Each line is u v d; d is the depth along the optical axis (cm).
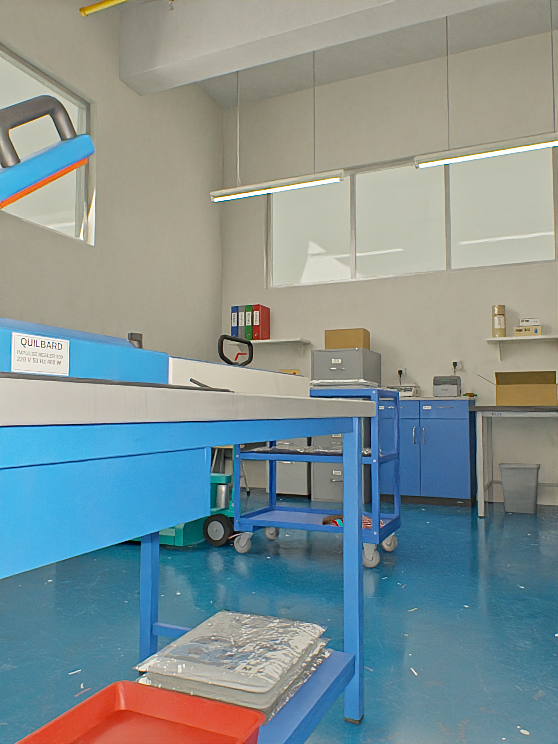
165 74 490.0
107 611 232.1
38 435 58.7
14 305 393.2
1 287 384.2
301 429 121.1
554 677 175.1
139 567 297.7
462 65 554.6
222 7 458.7
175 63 474.5
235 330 605.1
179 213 574.5
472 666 182.6
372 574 285.8
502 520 429.2
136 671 178.6
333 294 593.0
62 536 65.6
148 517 79.6
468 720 150.6
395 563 306.6
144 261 522.3
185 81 500.3
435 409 500.0
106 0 392.0
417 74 571.7
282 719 117.7
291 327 609.6
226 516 348.5
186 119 590.2
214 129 640.4
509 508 465.5
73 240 444.1
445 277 549.0
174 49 475.1
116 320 486.2
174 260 564.7
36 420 53.4
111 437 68.5
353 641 150.1
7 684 169.9
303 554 325.6
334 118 604.3
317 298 599.8
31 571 289.9
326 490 516.9
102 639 203.6
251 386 131.2
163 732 112.4
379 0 406.4
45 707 156.8
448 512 463.0
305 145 615.8
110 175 484.1
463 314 540.4
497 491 519.4
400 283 565.9
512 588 263.5
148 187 530.4
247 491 567.3
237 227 643.0
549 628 214.8
